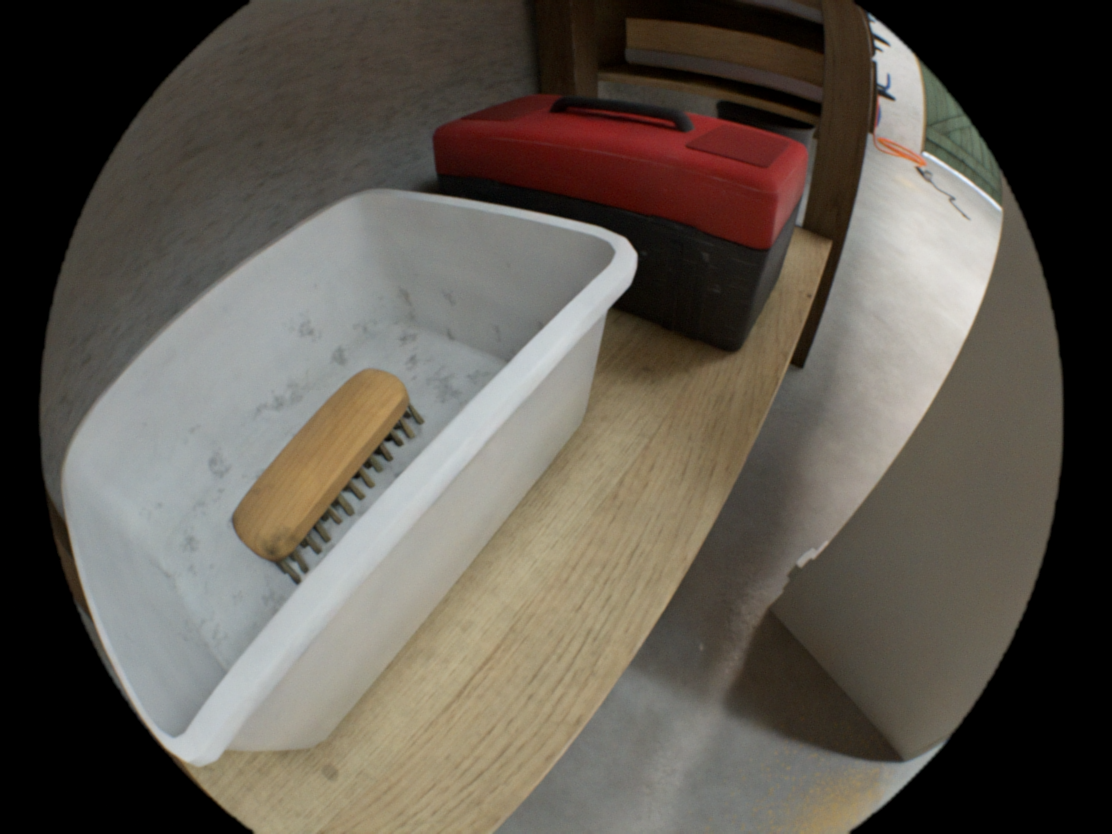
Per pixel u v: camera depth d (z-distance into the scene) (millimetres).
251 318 344
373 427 317
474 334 418
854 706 389
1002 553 185
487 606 281
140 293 332
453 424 194
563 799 370
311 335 404
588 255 303
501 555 304
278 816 166
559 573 293
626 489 331
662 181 333
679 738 407
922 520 259
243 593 280
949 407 213
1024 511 161
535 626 271
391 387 337
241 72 299
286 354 387
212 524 318
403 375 416
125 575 203
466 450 190
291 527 266
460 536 260
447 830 183
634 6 680
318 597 145
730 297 370
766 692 427
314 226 366
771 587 511
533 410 267
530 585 289
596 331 297
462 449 187
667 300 407
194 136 300
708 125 388
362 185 525
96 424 231
